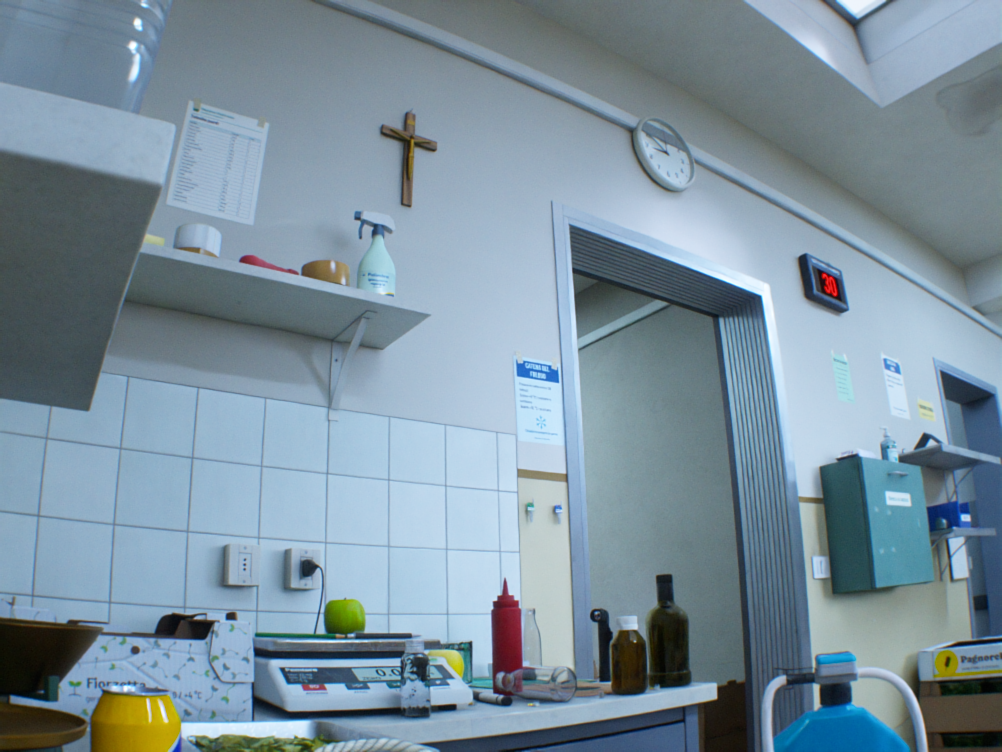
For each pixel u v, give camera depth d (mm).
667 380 4003
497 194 2110
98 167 319
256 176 1687
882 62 2918
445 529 1731
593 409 4491
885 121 3002
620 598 4040
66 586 1231
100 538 1293
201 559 1395
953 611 3131
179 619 1292
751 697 2492
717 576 3500
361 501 1629
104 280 425
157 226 1517
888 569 2477
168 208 1541
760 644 2508
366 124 1913
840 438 2839
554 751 1051
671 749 1178
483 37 2274
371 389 1718
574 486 1973
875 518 2501
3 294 432
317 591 1514
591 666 1848
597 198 2356
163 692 483
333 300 1486
